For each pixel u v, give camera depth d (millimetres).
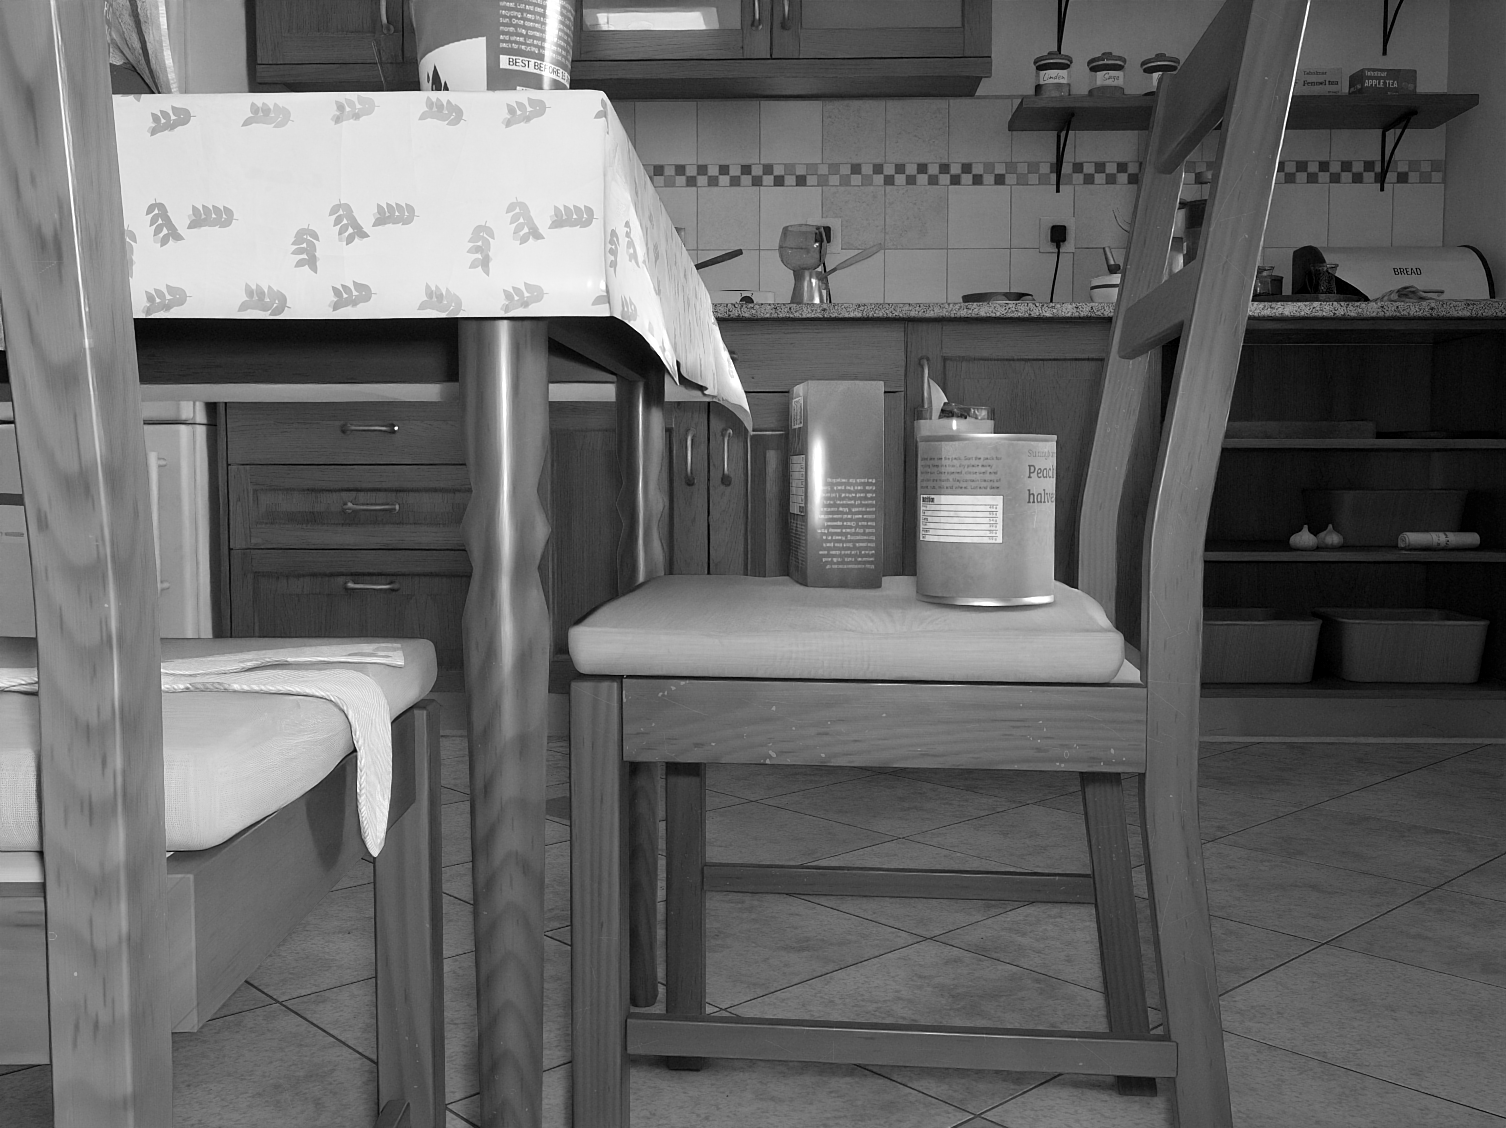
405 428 2904
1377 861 2039
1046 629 899
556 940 1696
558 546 2916
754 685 912
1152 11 3354
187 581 2852
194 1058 1347
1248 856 2066
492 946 786
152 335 1455
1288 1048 1374
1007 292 3184
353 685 632
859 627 930
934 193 3393
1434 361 3355
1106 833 1256
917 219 3399
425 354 1446
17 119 397
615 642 915
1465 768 2684
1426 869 1997
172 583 2850
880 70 3066
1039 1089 1282
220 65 2994
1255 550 2937
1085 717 891
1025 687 894
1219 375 876
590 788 920
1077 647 882
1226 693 2897
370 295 711
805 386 1163
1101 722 890
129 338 439
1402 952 1650
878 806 2375
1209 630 2949
